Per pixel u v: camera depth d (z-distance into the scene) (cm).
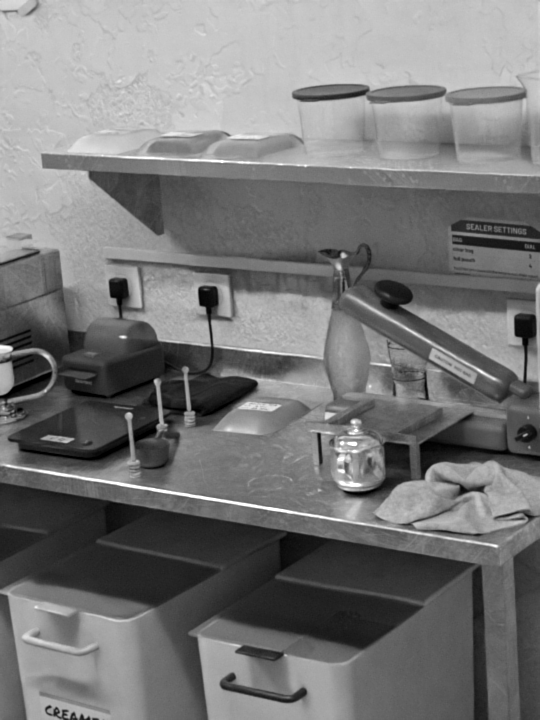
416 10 336.0
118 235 387.6
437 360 324.3
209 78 364.7
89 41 378.5
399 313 329.0
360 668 316.6
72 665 346.9
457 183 312.3
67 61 382.9
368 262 342.2
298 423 346.8
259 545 363.6
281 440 338.0
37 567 377.9
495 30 328.5
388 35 340.5
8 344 374.9
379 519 296.9
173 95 370.5
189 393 363.9
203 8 361.2
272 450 333.1
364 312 330.2
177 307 384.0
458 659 345.9
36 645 344.4
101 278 393.2
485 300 343.8
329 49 348.1
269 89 357.7
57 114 388.0
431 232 346.3
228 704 327.9
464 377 322.2
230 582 357.9
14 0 385.5
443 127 339.2
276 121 358.7
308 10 348.4
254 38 356.5
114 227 387.6
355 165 323.9
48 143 391.4
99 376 369.0
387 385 358.4
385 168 319.3
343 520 297.9
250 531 370.6
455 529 288.4
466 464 307.9
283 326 370.5
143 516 404.3
